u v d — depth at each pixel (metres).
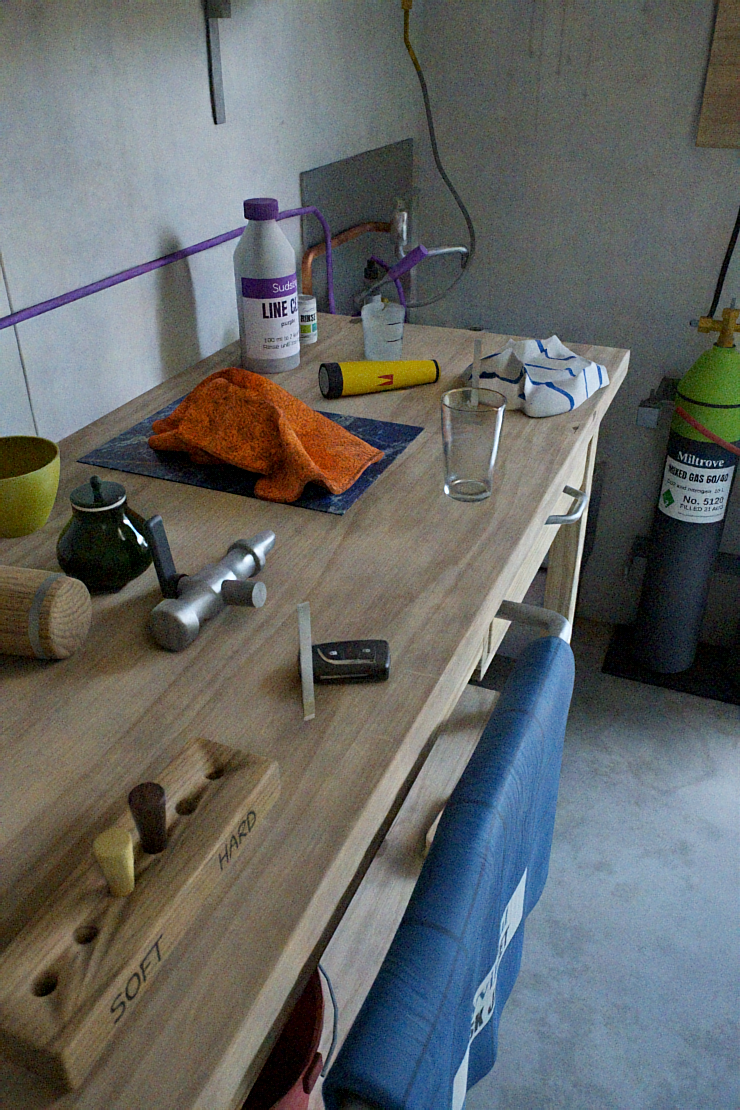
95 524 0.735
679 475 1.810
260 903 0.498
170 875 0.478
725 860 1.618
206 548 0.827
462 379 1.191
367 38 1.553
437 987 0.519
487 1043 0.750
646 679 2.035
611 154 1.734
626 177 1.742
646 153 1.709
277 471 0.943
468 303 1.987
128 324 1.117
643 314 1.851
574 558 1.415
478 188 1.862
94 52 0.973
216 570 0.728
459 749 1.545
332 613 0.737
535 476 0.950
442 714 0.824
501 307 1.962
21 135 0.904
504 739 0.690
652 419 1.754
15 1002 0.417
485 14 1.705
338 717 0.629
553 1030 1.351
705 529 1.845
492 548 0.824
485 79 1.758
